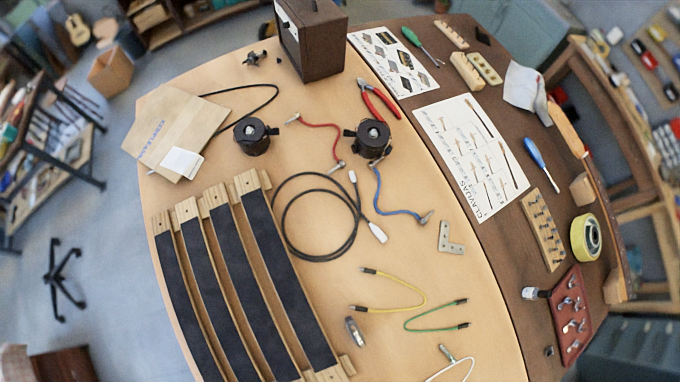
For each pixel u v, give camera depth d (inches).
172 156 18.50
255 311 14.64
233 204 17.30
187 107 20.43
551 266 15.32
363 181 18.29
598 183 14.70
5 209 48.38
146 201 17.87
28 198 45.35
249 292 15.03
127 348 40.83
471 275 15.96
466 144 19.33
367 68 21.93
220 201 17.03
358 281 16.07
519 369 13.08
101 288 45.21
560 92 48.85
